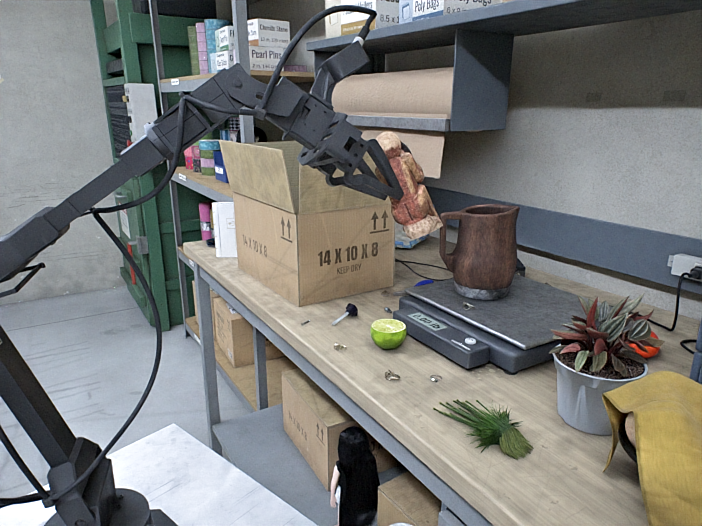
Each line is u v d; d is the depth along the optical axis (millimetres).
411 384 864
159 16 2801
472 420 724
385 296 1256
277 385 2391
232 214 1534
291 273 1191
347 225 1206
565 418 760
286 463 1694
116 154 3574
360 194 1196
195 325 3033
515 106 1471
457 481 668
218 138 3176
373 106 1615
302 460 1707
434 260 1544
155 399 2508
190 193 3171
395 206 624
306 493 1566
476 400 781
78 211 546
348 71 579
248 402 2283
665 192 1166
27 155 3535
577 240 1322
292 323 1101
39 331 3252
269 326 1163
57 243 3754
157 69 2714
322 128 588
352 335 1045
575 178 1346
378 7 1462
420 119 1383
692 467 517
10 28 3333
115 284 4024
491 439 699
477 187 1640
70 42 3504
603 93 1252
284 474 1644
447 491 741
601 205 1297
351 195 1183
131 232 3318
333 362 936
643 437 546
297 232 1138
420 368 916
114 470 891
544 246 1410
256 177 1228
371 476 1369
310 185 1115
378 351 978
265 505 812
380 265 1289
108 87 3401
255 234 1329
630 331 735
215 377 1854
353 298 1242
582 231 1306
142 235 3089
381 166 586
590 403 722
